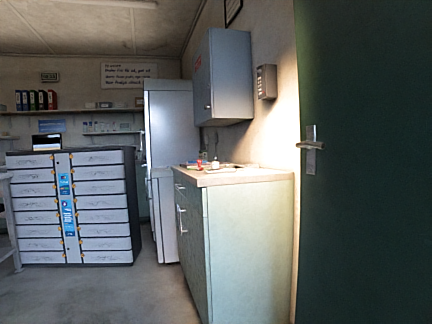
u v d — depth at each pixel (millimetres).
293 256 1129
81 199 1959
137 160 3484
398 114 435
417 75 393
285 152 1156
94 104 3341
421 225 403
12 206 1877
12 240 1868
